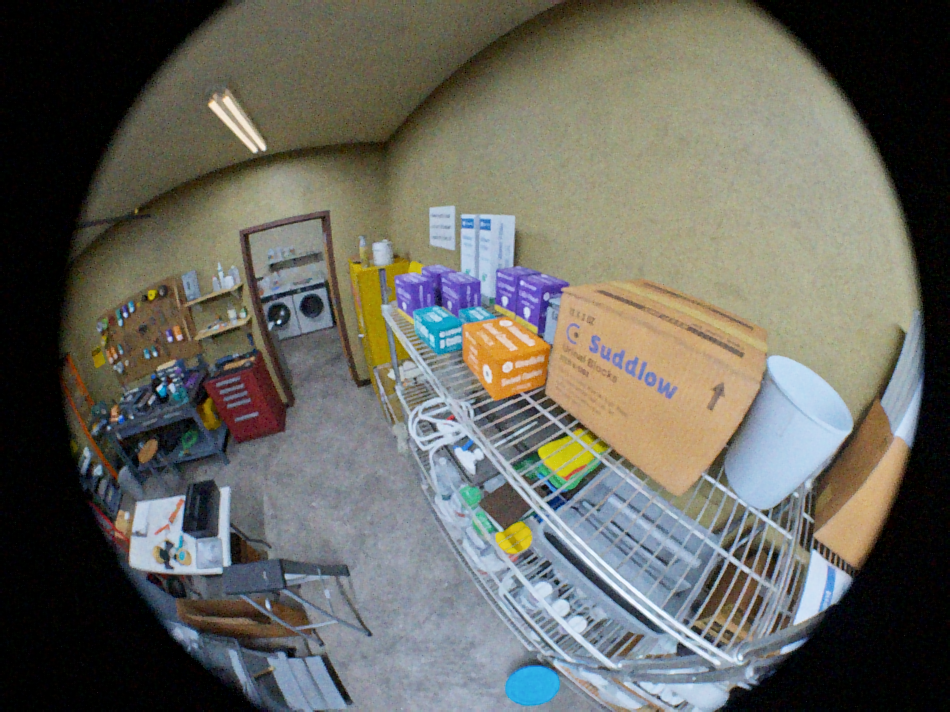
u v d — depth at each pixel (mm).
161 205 831
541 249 835
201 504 673
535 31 463
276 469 1827
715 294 419
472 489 924
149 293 997
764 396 220
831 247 158
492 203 982
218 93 296
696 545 377
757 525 322
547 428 859
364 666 574
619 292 387
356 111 1219
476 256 886
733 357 206
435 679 595
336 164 1935
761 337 262
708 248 405
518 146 765
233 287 1644
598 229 633
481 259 864
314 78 645
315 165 1815
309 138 1465
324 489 1786
